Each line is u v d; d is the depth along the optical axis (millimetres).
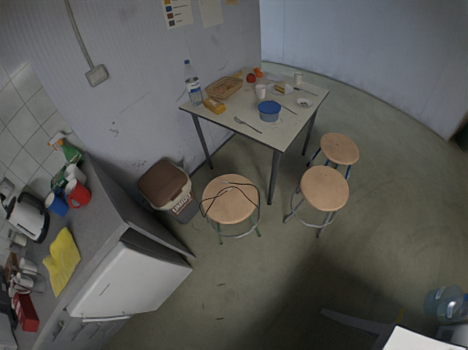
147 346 753
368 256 1068
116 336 758
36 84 327
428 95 1585
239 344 807
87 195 517
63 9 229
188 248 1265
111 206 510
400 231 1121
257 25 1275
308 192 973
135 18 556
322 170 1055
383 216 1241
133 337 784
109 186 695
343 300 909
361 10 1457
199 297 1034
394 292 826
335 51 2329
